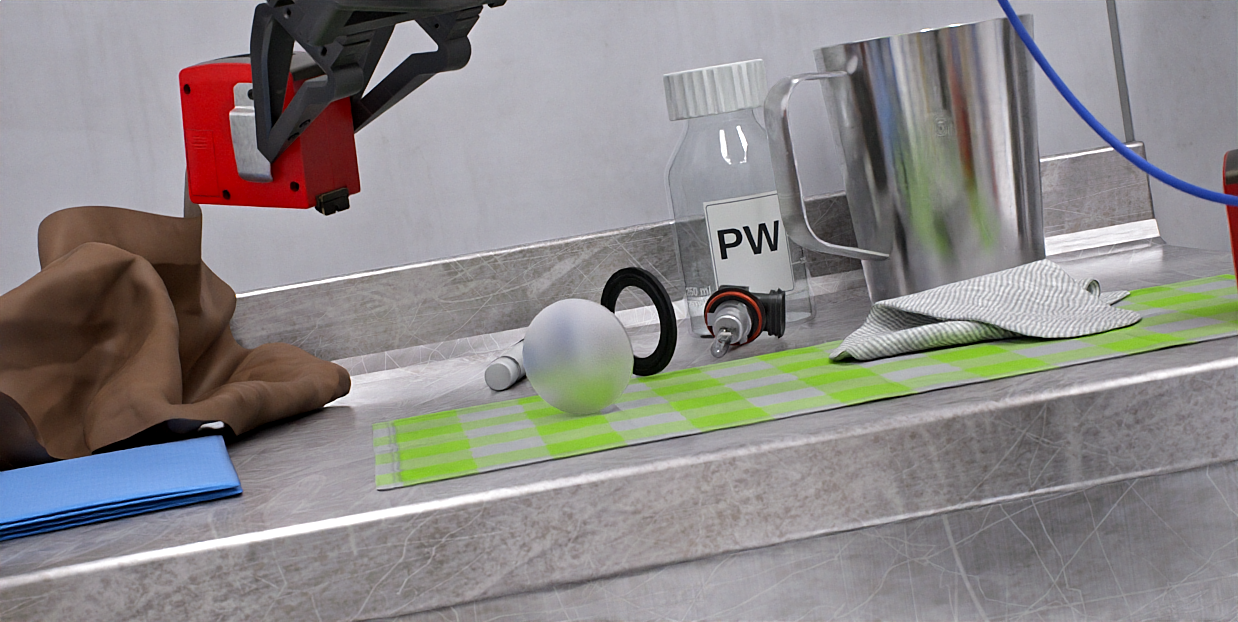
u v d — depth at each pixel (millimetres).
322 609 888
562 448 966
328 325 1363
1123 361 961
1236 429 928
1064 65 1424
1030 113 1266
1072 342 1036
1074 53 1424
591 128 1391
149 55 1357
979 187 1246
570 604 930
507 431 1042
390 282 1366
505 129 1385
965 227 1248
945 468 914
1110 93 1429
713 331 1221
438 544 892
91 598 877
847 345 1126
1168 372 924
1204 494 960
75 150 1355
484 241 1388
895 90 1241
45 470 1101
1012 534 951
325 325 1363
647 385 1126
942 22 1413
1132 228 1417
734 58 1399
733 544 906
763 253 1271
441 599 893
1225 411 927
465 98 1381
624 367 1044
